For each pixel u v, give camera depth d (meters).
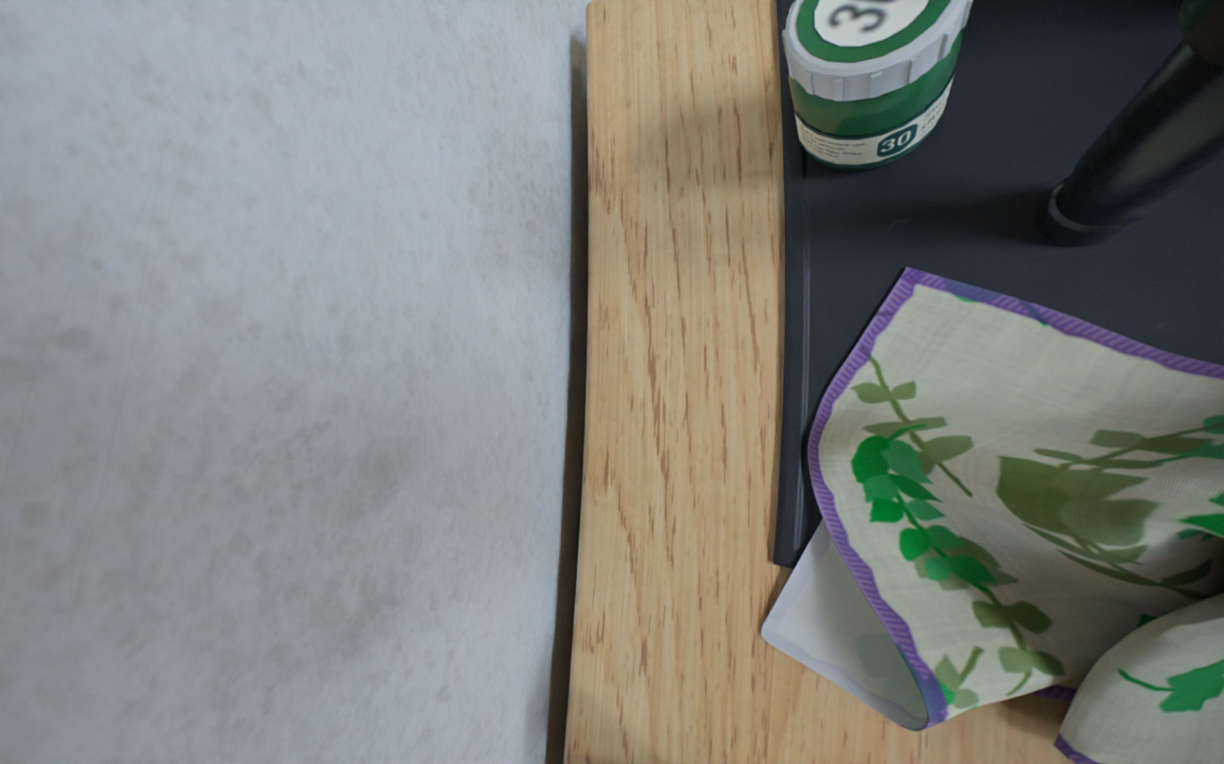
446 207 0.153
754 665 0.137
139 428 0.086
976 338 0.109
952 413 0.106
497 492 0.170
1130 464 0.075
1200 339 0.085
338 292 0.121
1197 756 0.076
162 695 0.087
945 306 0.114
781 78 0.147
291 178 0.111
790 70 0.108
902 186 0.123
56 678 0.074
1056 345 0.099
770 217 0.148
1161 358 0.088
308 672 0.111
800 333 0.138
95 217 0.081
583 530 0.182
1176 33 0.090
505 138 0.180
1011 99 0.108
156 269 0.089
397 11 0.138
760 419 0.145
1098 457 0.081
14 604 0.071
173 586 0.089
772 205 0.148
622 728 0.161
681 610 0.153
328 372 0.119
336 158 0.121
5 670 0.069
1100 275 0.096
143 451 0.087
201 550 0.094
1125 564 0.072
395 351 0.135
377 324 0.131
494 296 0.171
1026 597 0.096
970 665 0.093
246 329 0.103
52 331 0.076
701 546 0.152
